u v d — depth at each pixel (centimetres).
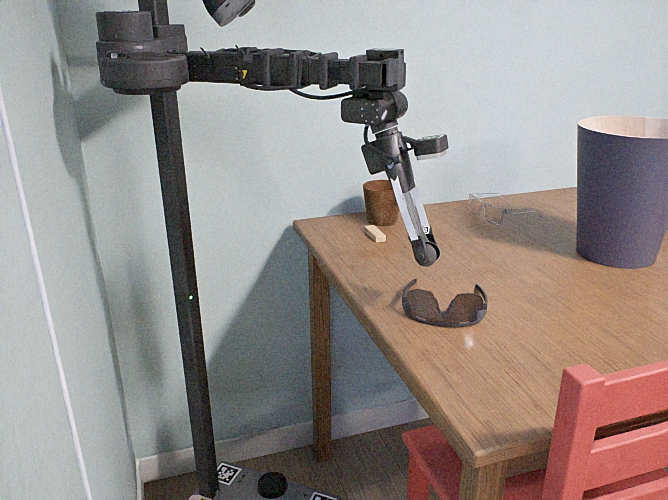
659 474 108.7
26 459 50.9
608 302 109.9
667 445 77.6
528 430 77.7
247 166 146.2
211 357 162.4
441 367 91.1
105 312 137.2
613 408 71.4
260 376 169.6
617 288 115.1
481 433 77.3
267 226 153.6
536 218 151.8
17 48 71.9
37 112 80.3
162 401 162.7
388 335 99.9
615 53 167.2
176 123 110.4
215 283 154.9
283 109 143.9
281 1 134.8
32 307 61.2
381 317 105.6
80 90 128.7
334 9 139.1
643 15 165.6
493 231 143.7
